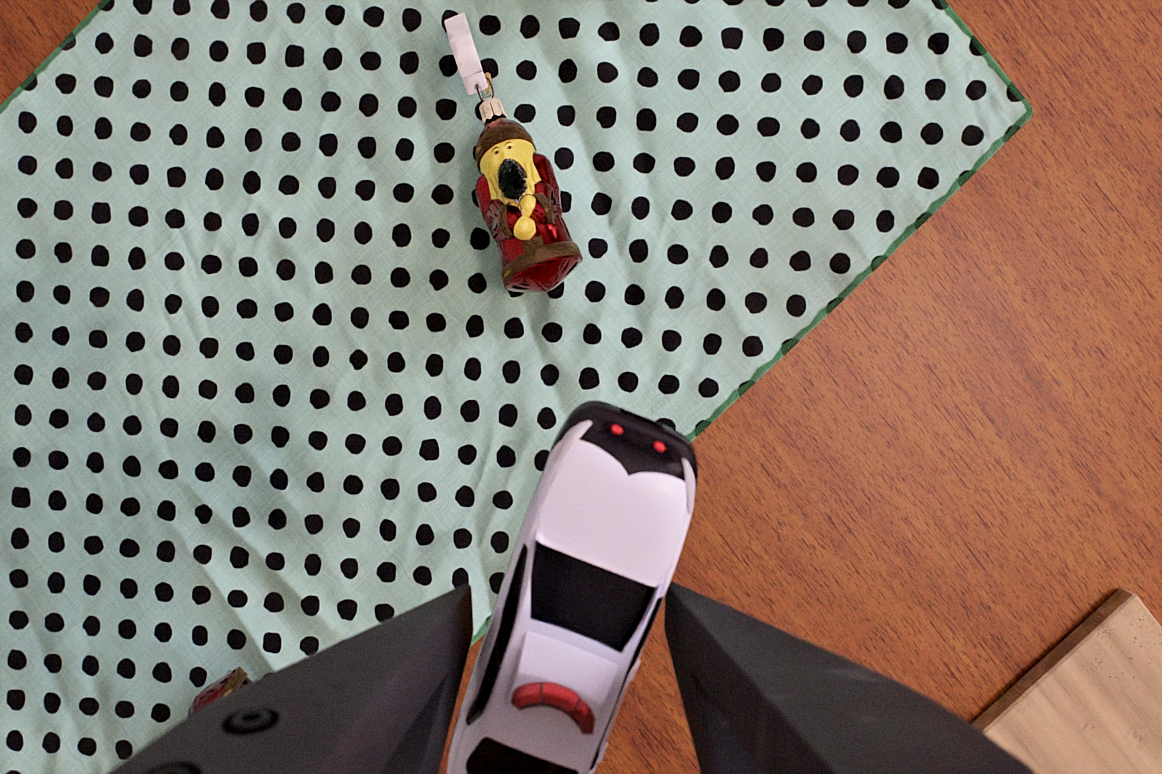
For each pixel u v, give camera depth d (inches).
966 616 17.71
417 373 17.54
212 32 17.21
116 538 17.83
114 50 17.26
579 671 4.69
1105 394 17.41
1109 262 17.25
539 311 17.44
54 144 17.38
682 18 17.06
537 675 4.64
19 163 17.41
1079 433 17.46
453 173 17.31
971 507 17.58
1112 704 17.22
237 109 17.29
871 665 17.80
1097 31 16.99
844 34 17.04
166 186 17.40
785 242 17.29
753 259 17.32
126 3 17.20
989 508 17.57
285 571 17.82
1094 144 17.12
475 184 16.32
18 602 17.94
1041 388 17.42
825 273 17.32
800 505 17.63
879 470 17.56
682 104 17.16
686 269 17.35
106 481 17.77
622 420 4.99
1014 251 17.27
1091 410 17.43
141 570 17.87
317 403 17.61
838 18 17.02
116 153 17.37
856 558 17.67
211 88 17.27
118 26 17.23
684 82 17.14
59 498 17.80
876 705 3.28
